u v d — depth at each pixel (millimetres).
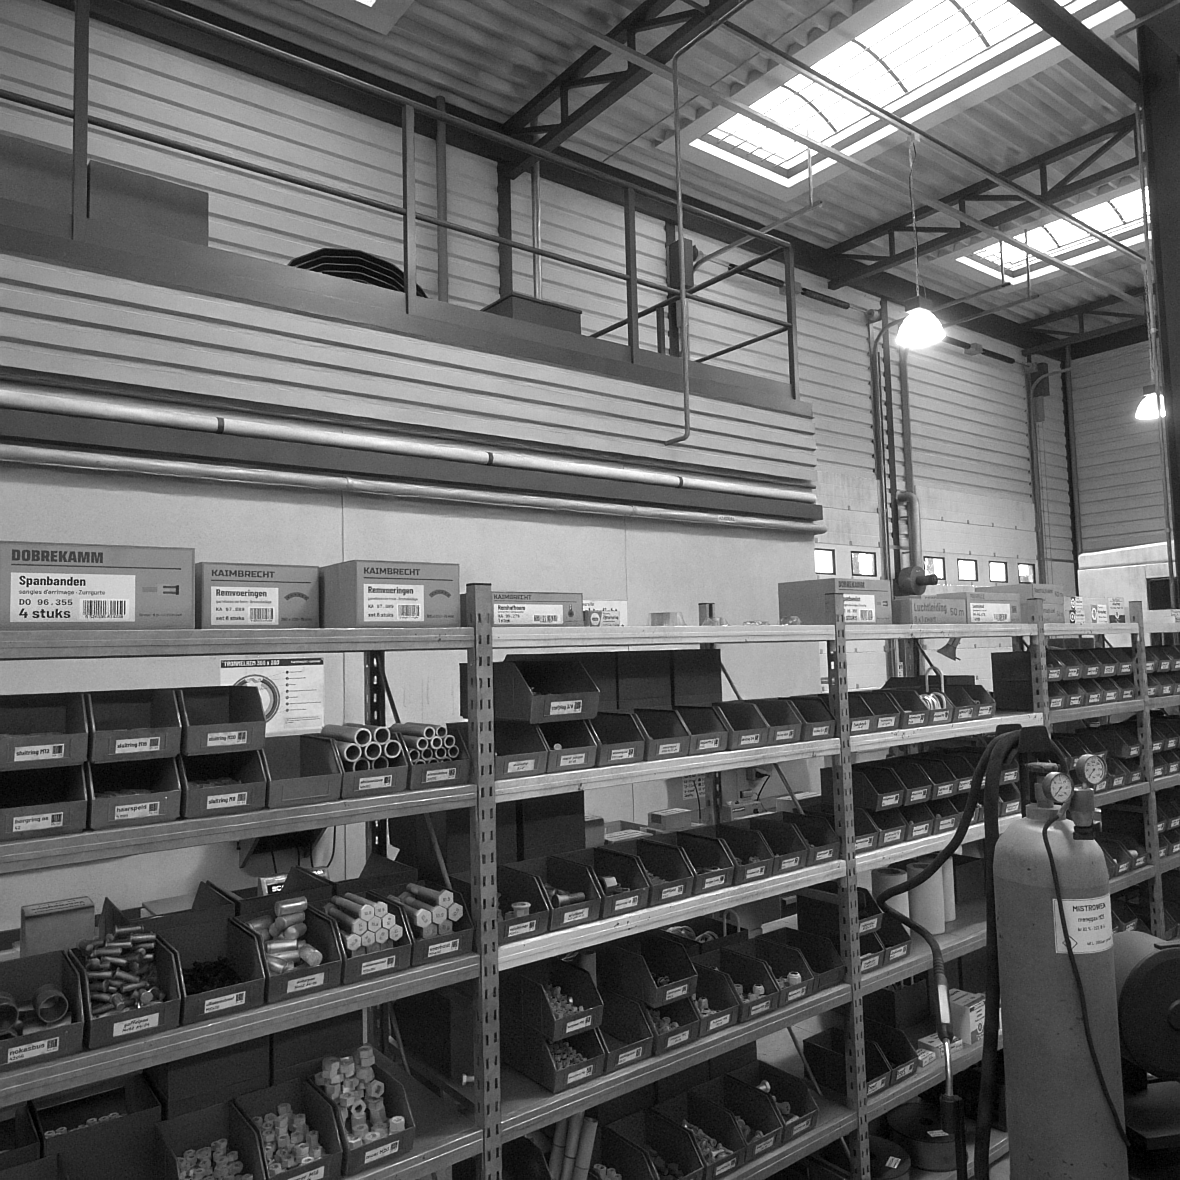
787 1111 2808
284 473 3780
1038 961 1939
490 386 4471
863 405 15176
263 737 1840
